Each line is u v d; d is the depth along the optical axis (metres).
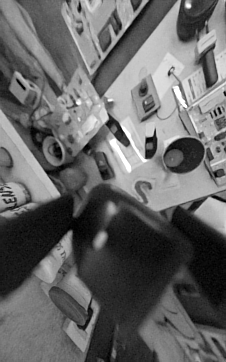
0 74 0.363
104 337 0.315
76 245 0.051
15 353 0.188
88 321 0.262
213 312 0.574
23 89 0.334
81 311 0.159
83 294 0.178
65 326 0.248
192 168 0.225
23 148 0.189
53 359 0.220
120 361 0.320
